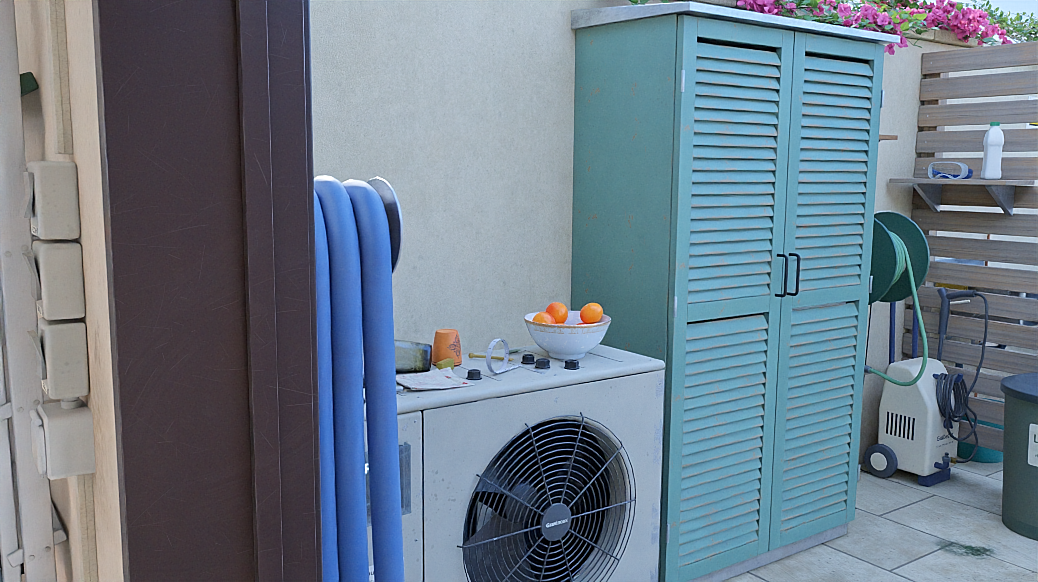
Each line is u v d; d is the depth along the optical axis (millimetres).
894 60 3890
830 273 3008
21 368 1175
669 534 2688
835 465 3173
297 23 923
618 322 2791
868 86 3030
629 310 2744
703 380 2699
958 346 3959
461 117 2658
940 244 3995
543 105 2827
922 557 3108
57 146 974
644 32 2604
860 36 2877
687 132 2534
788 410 2975
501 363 2220
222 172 897
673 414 2636
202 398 912
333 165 2441
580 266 2928
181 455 906
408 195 2586
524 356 2208
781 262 2844
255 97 895
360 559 1217
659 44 2557
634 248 2706
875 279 3418
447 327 2716
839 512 3197
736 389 2810
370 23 2455
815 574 2966
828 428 3101
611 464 2279
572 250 2958
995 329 3819
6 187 1140
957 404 3801
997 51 3730
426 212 2627
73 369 987
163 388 888
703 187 2611
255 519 951
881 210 3966
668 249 2585
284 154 931
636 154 2669
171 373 891
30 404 1186
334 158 2441
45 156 1172
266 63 898
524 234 2843
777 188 2790
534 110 2809
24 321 1170
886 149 3934
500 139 2748
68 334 980
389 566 1251
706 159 2614
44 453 986
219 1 876
